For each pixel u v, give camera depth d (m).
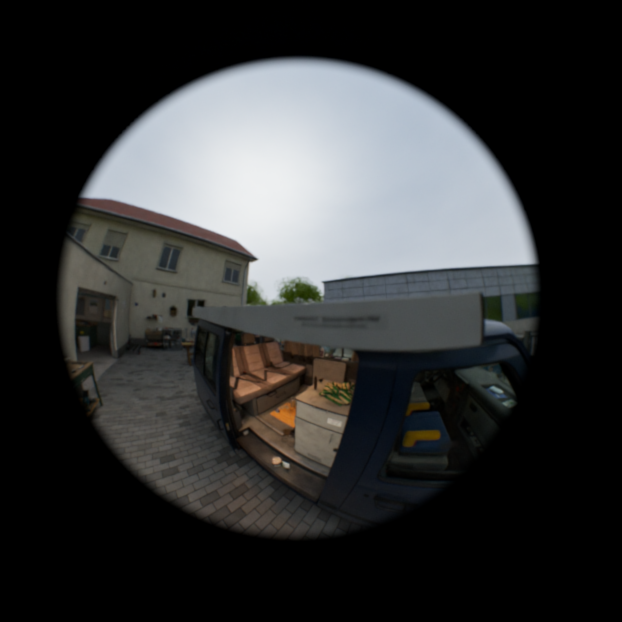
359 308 0.308
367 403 0.332
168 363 2.658
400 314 0.245
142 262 3.024
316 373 2.105
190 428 0.915
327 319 0.357
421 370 0.266
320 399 0.772
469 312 0.130
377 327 0.275
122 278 1.779
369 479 0.147
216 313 0.867
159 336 3.664
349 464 0.232
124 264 2.243
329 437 0.551
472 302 0.125
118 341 1.499
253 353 2.061
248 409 1.267
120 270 2.099
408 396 0.257
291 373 1.876
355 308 0.314
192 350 4.568
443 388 0.666
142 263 3.030
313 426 0.666
